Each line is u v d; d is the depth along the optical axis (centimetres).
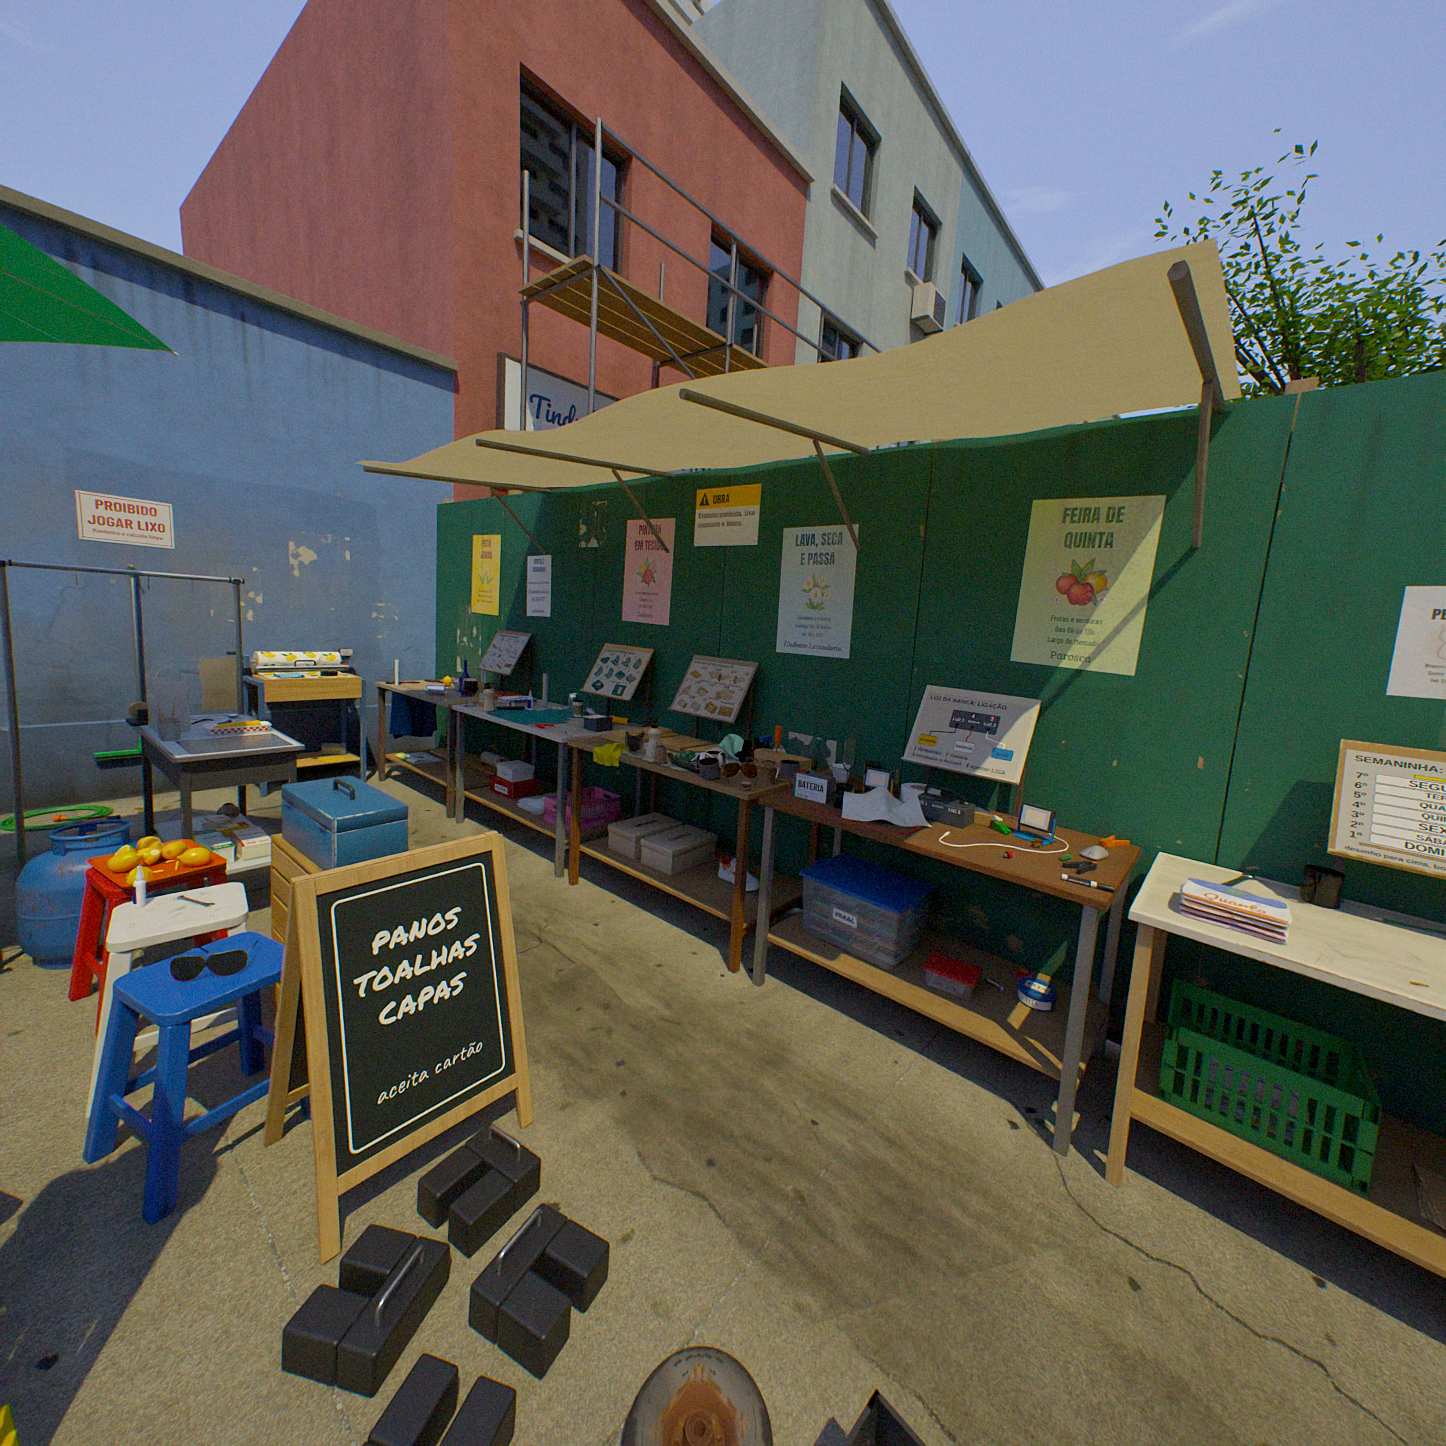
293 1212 151.0
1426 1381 135.6
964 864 192.0
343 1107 145.5
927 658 265.1
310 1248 143.4
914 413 207.8
